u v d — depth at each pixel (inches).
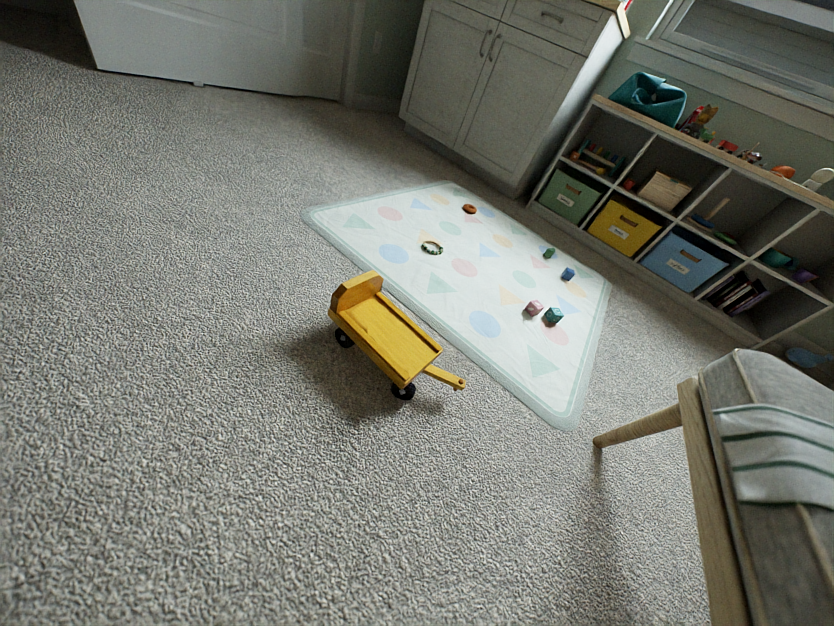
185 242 27.23
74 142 31.88
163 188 31.48
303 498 16.81
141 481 15.07
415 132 79.94
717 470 14.88
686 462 28.94
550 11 50.97
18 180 25.81
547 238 60.34
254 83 61.43
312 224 35.67
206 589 13.31
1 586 11.63
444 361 27.62
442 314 31.83
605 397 31.70
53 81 39.14
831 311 56.47
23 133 30.20
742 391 15.65
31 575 12.04
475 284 38.28
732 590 11.06
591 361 35.19
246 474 16.70
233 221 31.53
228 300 24.39
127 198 28.68
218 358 20.76
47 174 27.41
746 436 13.32
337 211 39.53
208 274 25.56
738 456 13.11
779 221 50.05
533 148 60.73
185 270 25.05
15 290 19.44
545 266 49.57
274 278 27.79
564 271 48.58
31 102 34.31
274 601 13.73
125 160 32.63
